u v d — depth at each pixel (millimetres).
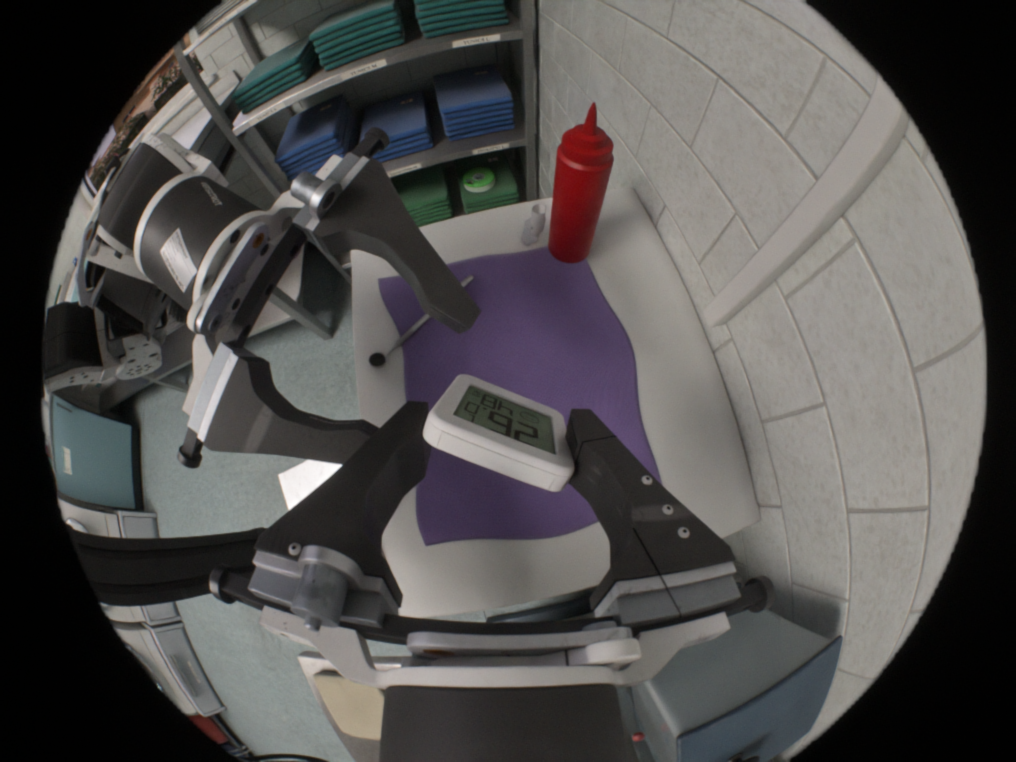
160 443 1159
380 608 68
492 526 330
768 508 300
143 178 67
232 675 802
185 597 155
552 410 178
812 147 143
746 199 242
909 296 104
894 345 126
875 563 132
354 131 852
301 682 839
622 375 367
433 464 351
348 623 66
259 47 475
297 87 508
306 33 521
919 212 71
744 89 175
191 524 1039
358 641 62
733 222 272
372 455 109
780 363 260
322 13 474
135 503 995
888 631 75
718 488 326
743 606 73
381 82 817
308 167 767
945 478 70
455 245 428
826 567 197
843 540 179
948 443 73
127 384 1006
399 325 398
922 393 103
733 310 294
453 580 316
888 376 136
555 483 123
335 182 105
